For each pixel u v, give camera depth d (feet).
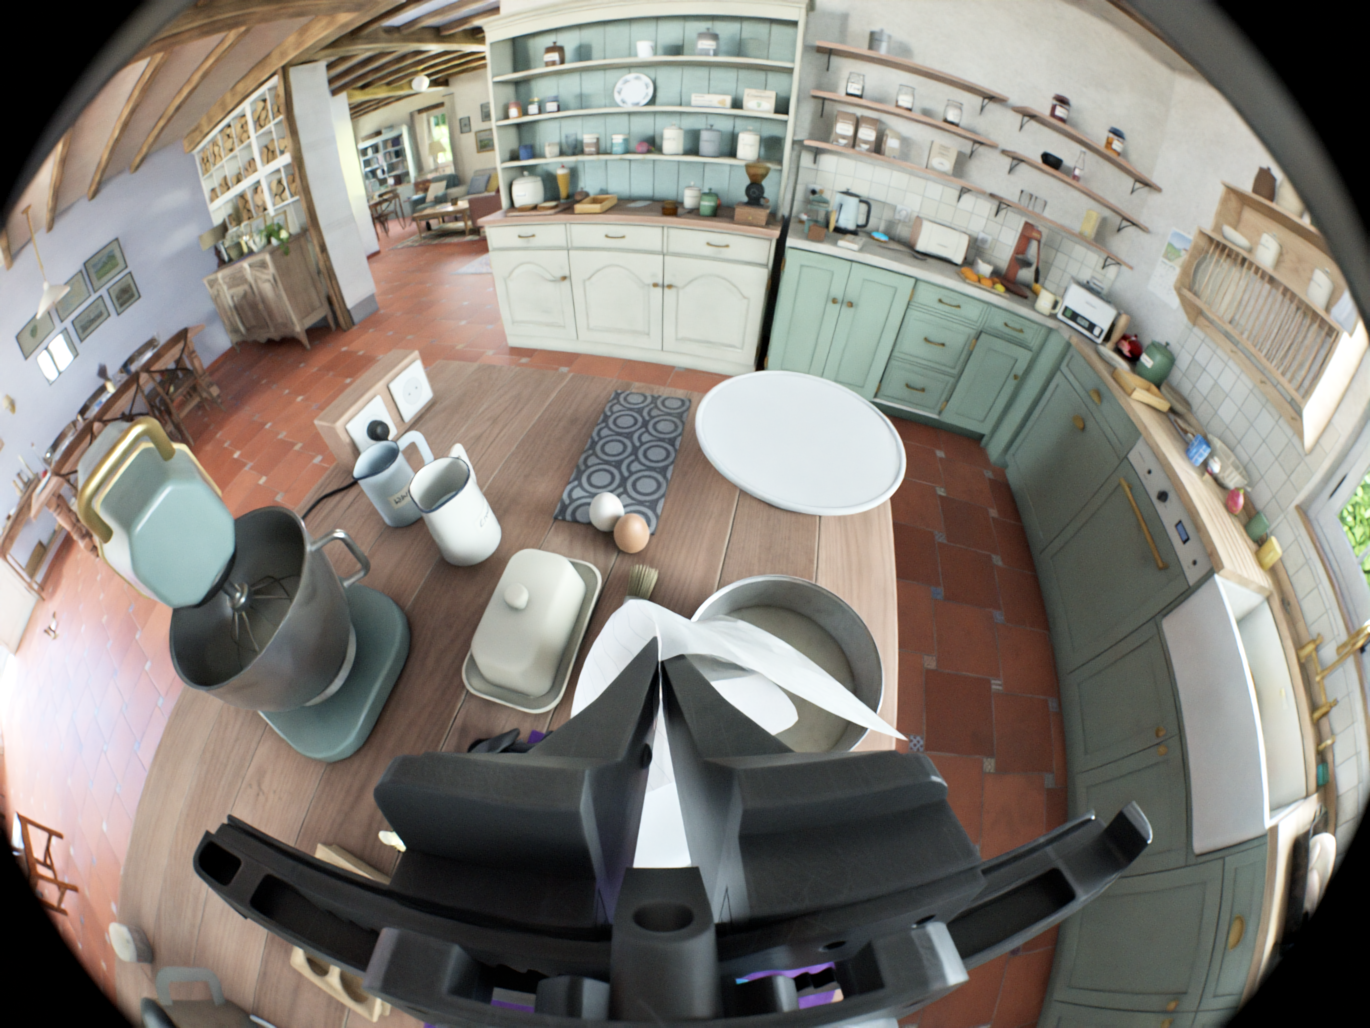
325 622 1.012
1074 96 2.867
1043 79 2.953
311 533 1.741
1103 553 3.740
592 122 5.871
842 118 4.770
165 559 0.481
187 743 0.945
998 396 6.239
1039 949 2.049
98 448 0.483
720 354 7.716
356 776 1.091
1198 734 1.612
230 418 7.452
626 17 3.769
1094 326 4.471
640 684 0.297
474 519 1.562
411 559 1.688
